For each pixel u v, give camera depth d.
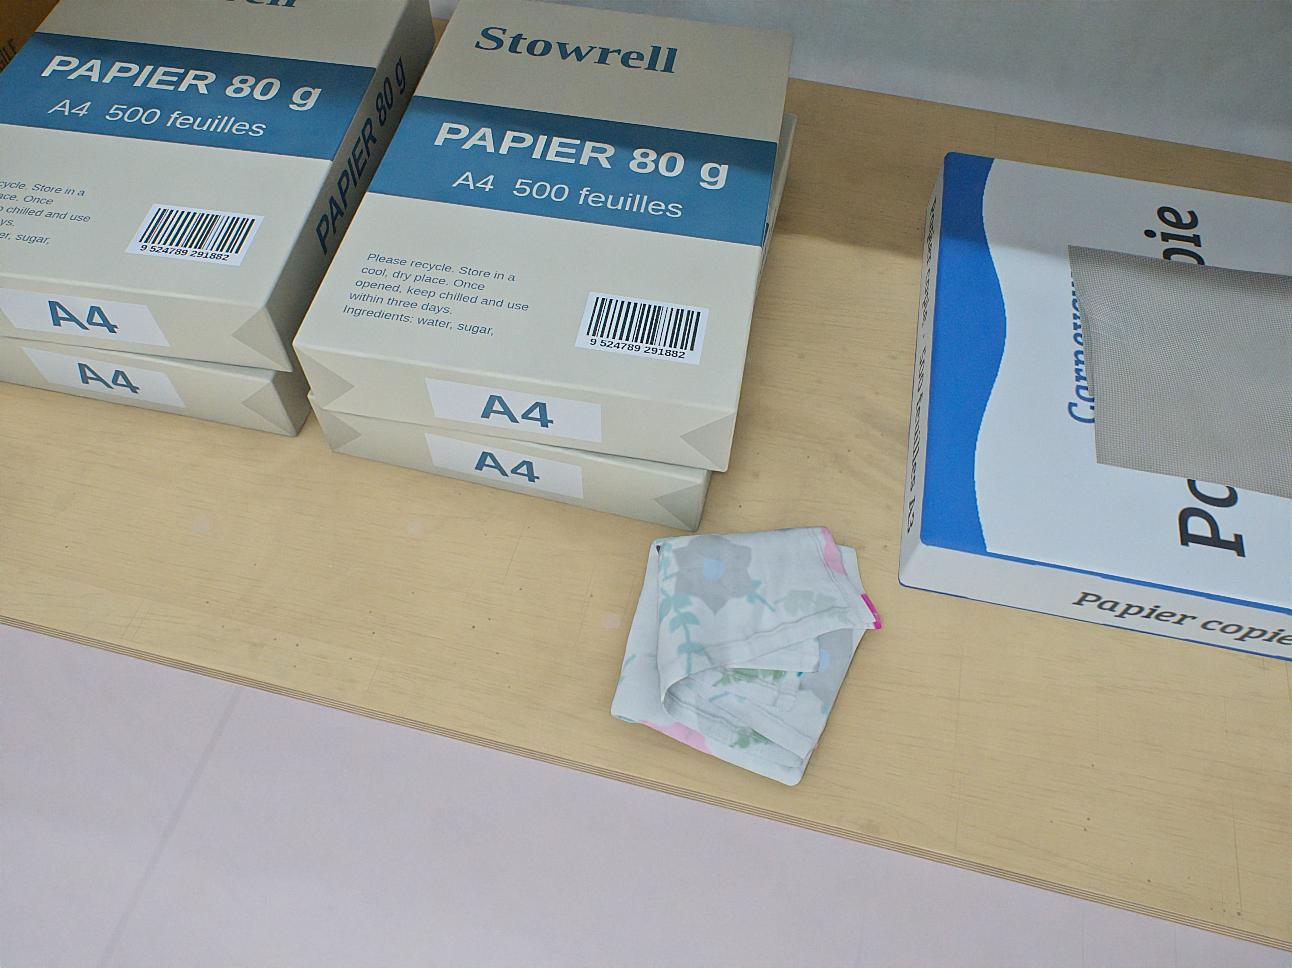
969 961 0.617
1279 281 0.566
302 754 0.678
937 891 0.639
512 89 0.566
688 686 0.466
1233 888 0.435
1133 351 0.532
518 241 0.499
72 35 0.585
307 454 0.550
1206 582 0.460
